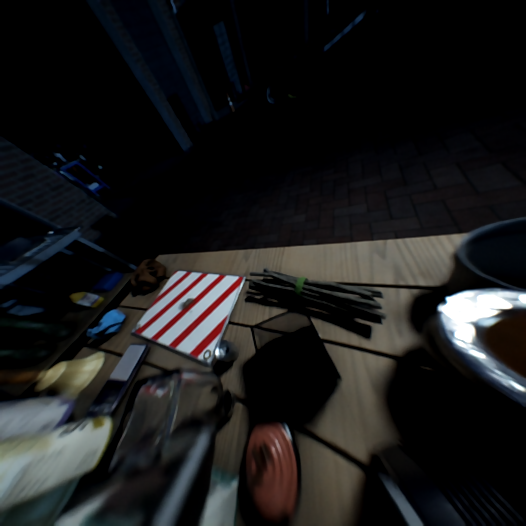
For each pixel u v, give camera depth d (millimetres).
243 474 225
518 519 109
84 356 461
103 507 177
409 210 1058
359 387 226
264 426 202
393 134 1578
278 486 172
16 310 1739
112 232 3085
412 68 2136
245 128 4036
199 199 2554
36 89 7357
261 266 413
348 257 338
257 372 277
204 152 4279
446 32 2246
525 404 128
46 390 377
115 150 7903
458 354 145
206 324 365
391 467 149
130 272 1541
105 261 2398
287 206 1571
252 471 181
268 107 3864
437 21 2532
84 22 5547
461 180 1058
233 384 281
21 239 1263
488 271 245
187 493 66
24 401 328
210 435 86
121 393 336
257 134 3372
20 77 6532
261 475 174
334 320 279
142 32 4594
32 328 1244
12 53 5214
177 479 70
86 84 6627
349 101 2404
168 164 5093
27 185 2688
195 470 72
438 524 112
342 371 239
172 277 520
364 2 4304
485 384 141
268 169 2232
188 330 374
